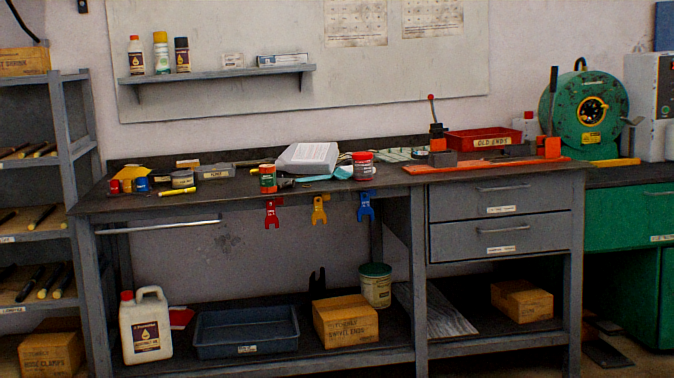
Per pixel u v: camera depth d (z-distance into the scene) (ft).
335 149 7.445
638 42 9.061
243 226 8.993
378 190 6.775
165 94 8.491
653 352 8.062
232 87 8.561
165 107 8.523
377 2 8.539
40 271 8.116
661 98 7.961
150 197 6.785
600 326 7.901
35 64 6.870
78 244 6.534
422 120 8.962
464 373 7.881
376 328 7.375
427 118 8.963
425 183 6.623
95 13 8.260
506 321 7.687
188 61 8.135
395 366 8.177
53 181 8.515
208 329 8.058
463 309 8.123
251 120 8.723
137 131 8.598
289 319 8.153
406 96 8.821
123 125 8.564
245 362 7.124
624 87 8.511
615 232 7.428
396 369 8.099
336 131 8.869
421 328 7.092
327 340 7.279
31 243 8.642
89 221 6.509
